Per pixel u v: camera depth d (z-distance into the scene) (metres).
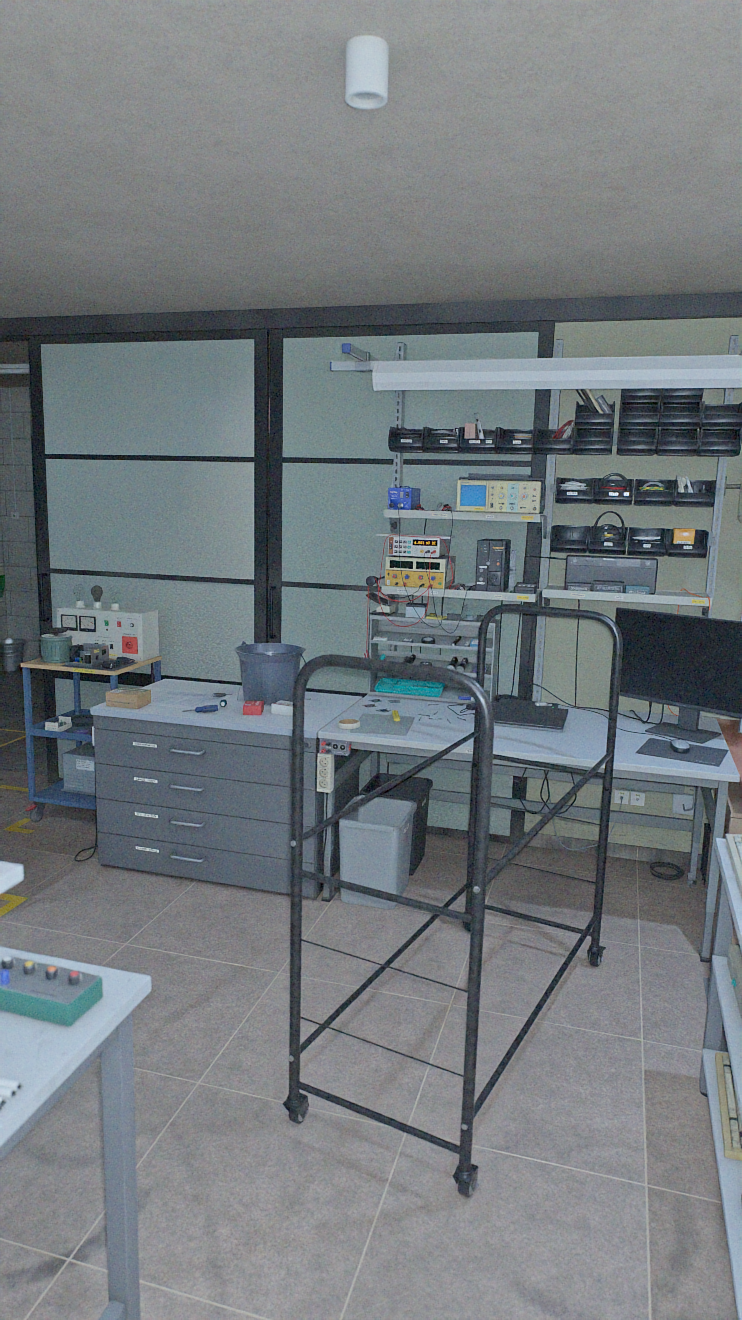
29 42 1.650
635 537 3.515
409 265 3.193
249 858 3.567
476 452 3.640
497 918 3.433
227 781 3.535
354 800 3.674
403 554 3.686
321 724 3.477
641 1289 1.837
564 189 2.365
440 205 2.521
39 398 4.441
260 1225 1.972
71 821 4.313
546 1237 1.960
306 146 2.114
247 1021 2.728
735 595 3.723
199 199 2.522
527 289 3.517
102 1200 2.030
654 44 1.600
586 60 1.664
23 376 6.788
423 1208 2.031
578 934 3.324
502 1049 2.622
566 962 2.709
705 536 3.504
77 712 4.568
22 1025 1.370
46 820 4.317
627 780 3.668
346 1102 2.181
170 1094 2.391
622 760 3.100
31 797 4.256
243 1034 2.662
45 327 4.351
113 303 3.989
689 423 3.374
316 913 3.437
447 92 1.812
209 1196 2.050
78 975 1.404
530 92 1.802
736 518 3.671
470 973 1.943
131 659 4.237
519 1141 2.249
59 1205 2.013
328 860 3.510
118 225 2.794
